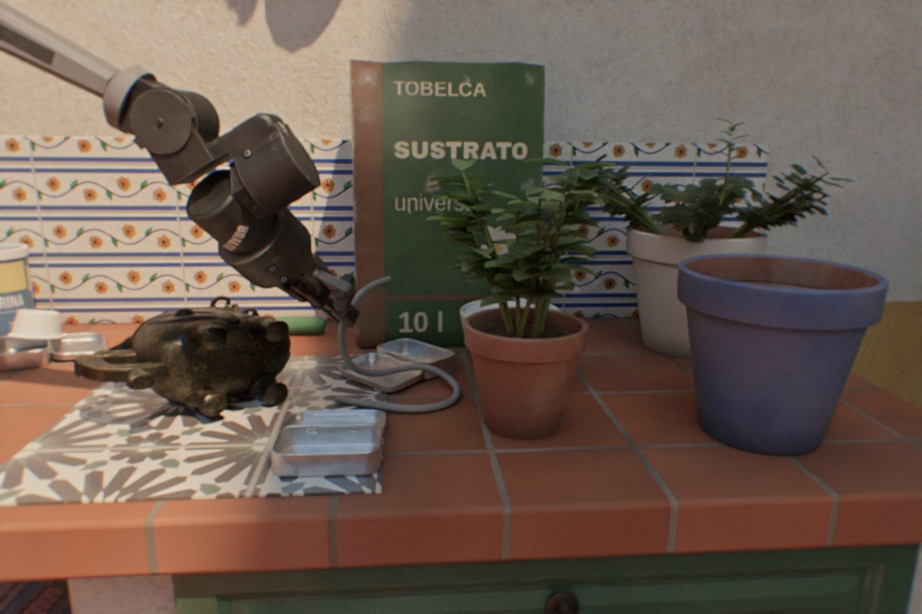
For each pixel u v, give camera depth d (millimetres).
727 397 636
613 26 1013
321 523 530
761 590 609
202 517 524
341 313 686
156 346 668
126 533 517
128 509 532
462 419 708
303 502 545
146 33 960
